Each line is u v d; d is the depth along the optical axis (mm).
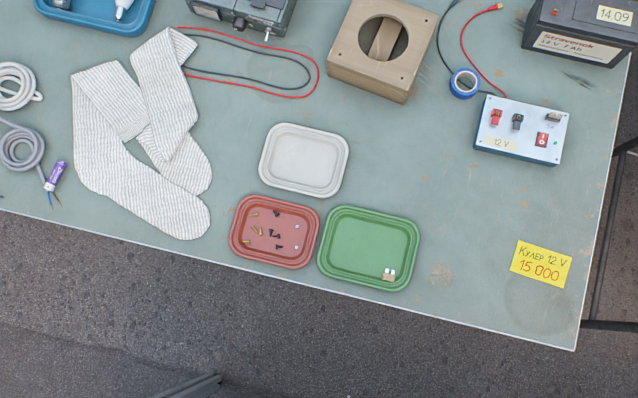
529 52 948
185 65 945
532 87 939
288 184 907
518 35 953
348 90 939
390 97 923
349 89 939
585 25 855
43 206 910
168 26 955
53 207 910
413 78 877
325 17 958
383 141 926
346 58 881
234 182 916
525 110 904
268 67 945
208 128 929
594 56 916
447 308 886
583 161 920
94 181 912
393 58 934
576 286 891
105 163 916
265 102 936
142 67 935
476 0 962
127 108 929
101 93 927
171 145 903
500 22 956
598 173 917
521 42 951
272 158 918
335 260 895
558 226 905
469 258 897
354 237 900
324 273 882
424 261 897
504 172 918
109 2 960
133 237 903
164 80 929
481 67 944
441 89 939
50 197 912
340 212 900
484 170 918
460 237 902
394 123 930
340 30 888
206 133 928
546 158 892
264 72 943
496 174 917
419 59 881
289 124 916
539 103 935
